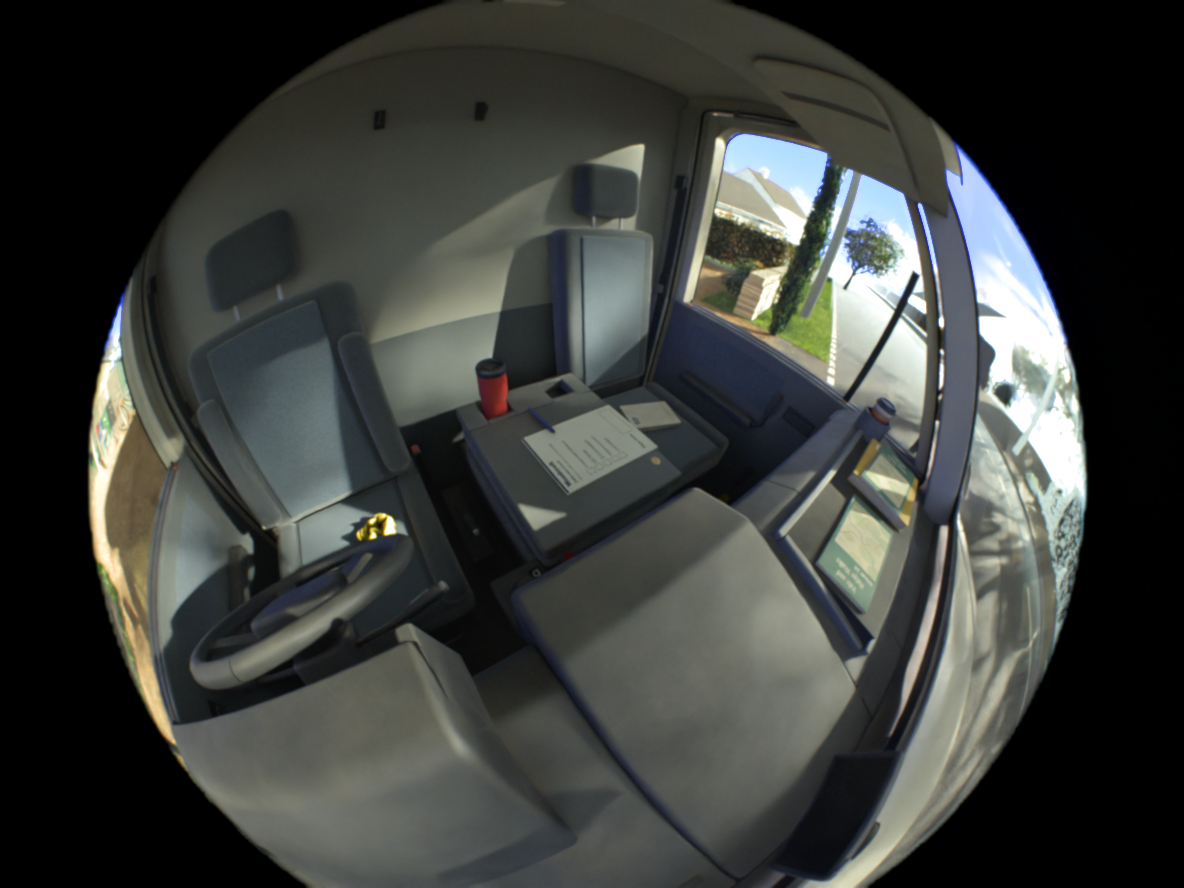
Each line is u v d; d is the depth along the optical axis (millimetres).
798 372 929
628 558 387
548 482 715
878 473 532
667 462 800
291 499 619
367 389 618
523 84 421
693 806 223
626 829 208
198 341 378
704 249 1053
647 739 259
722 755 259
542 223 804
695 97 574
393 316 755
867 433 683
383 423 679
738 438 1254
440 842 128
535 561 751
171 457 376
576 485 711
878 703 314
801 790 236
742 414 1154
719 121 610
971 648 425
